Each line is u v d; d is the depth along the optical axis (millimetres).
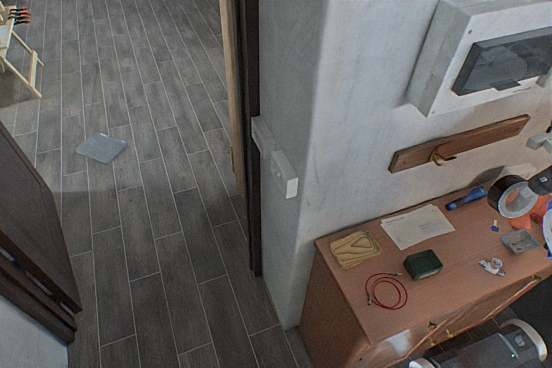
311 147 818
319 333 1429
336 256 1091
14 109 2945
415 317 976
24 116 2885
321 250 1114
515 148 1220
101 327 1770
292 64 766
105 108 2971
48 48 3632
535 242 1136
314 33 636
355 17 605
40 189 2087
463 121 976
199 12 4253
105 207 2273
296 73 759
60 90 3136
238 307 1847
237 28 936
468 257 1104
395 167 977
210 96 3101
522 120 1054
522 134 1166
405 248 1123
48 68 3376
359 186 1014
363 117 802
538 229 1177
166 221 2205
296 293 1455
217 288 1915
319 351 1508
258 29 911
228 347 1713
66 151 2616
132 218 2218
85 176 2451
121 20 4084
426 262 1089
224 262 2020
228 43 1537
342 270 1069
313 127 773
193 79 3278
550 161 1439
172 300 1867
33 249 1489
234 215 2242
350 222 1166
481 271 1072
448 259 1098
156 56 3549
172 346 1713
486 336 1583
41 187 2111
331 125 783
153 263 2010
